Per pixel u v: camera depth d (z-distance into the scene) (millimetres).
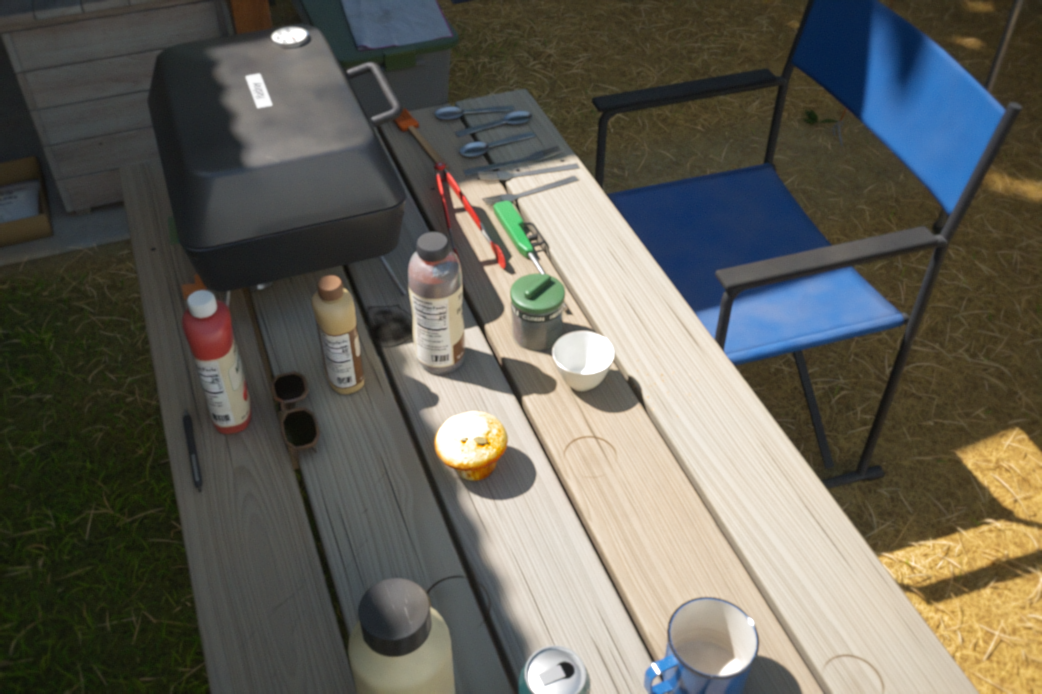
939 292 2636
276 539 1186
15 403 2352
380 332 1437
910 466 2225
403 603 815
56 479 2196
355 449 1284
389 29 3018
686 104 3292
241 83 1434
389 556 1169
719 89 2073
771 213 2146
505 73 3434
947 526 2109
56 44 2518
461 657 1079
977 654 1899
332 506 1220
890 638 1095
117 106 2675
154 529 2101
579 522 1205
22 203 2834
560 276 1552
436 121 1833
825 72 2025
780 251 2061
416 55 2968
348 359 1308
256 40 1524
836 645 1089
